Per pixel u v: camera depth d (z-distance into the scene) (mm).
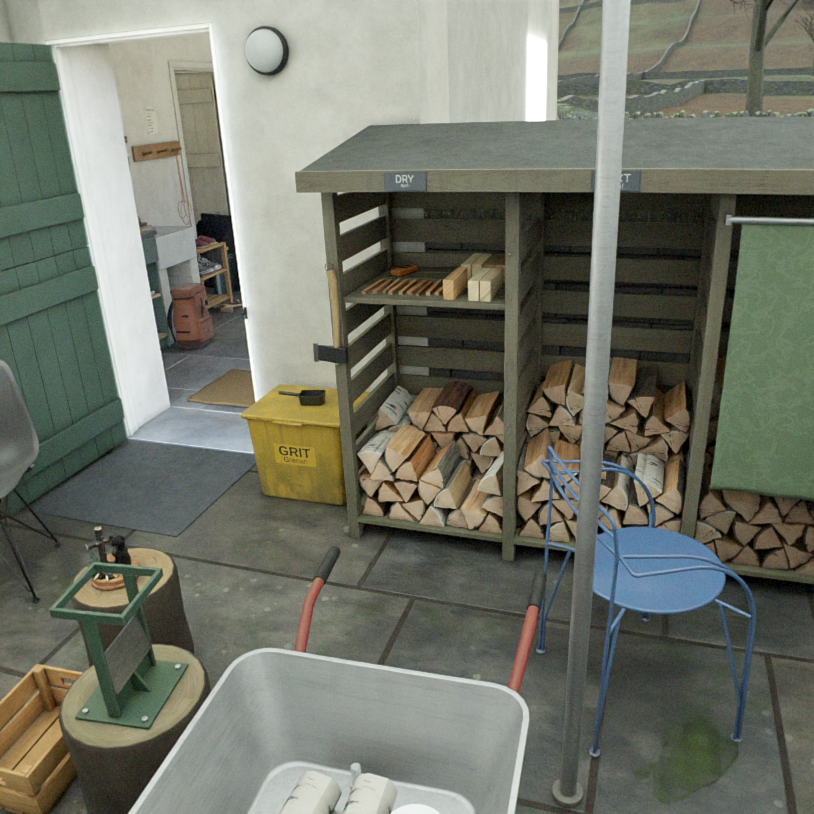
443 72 3159
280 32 2937
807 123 2402
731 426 2332
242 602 2677
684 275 2797
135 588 1804
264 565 2888
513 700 1387
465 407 3077
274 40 2903
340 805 1433
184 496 3415
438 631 2492
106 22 3156
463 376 3291
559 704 2166
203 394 4580
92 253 3685
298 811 1329
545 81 5899
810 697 2134
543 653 2370
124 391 3997
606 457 2820
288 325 3461
